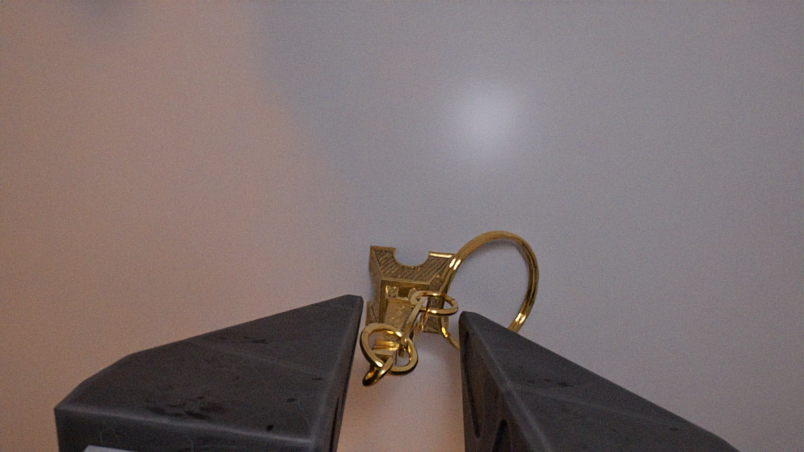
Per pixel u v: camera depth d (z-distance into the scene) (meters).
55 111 0.132
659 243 0.116
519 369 0.071
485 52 0.115
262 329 0.072
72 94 0.131
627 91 0.112
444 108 0.118
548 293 0.121
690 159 0.112
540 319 0.123
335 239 0.127
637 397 0.066
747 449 0.120
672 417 0.061
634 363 0.121
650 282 0.117
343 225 0.126
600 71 0.112
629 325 0.120
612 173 0.115
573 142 0.115
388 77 0.119
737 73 0.108
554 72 0.113
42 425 0.149
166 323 0.138
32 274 0.141
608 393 0.066
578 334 0.122
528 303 0.119
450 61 0.116
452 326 0.126
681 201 0.114
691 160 0.112
